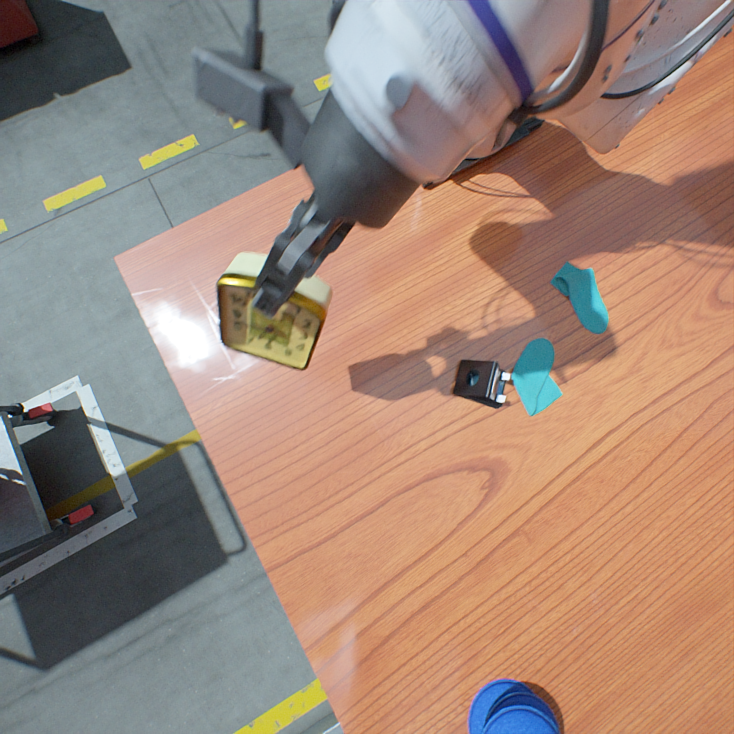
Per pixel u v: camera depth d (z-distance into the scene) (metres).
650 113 0.631
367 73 0.128
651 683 0.470
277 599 1.172
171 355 0.531
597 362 0.547
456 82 0.124
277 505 0.497
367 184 0.167
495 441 0.521
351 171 0.163
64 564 1.173
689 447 0.527
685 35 0.302
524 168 0.604
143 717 1.102
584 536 0.501
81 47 1.533
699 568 0.498
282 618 1.162
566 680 0.468
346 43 0.130
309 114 1.505
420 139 0.142
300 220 0.187
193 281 0.552
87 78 1.507
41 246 1.367
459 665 0.468
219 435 0.512
